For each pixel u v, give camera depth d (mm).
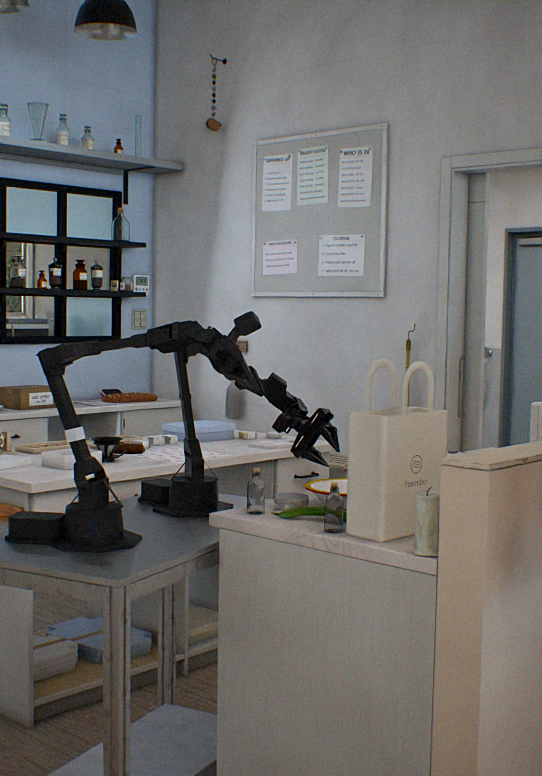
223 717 2270
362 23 5058
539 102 4425
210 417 5924
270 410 5598
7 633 3353
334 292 5232
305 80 5327
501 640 1855
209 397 5923
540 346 7945
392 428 2004
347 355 5215
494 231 8072
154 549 2224
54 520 2264
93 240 5689
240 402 5753
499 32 4542
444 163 4756
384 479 1997
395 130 4952
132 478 3483
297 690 2114
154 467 3557
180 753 2559
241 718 2231
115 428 5643
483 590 1799
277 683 2152
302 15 5321
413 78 4867
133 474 3485
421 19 4820
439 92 4771
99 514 2227
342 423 5256
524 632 1919
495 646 1840
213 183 5826
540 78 4416
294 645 2114
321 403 5347
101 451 3586
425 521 1890
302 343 5419
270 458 3995
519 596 1895
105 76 5862
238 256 5715
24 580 2081
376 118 5026
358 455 2040
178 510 2616
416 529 1903
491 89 4583
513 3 4487
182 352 2614
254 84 5576
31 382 5623
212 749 2586
